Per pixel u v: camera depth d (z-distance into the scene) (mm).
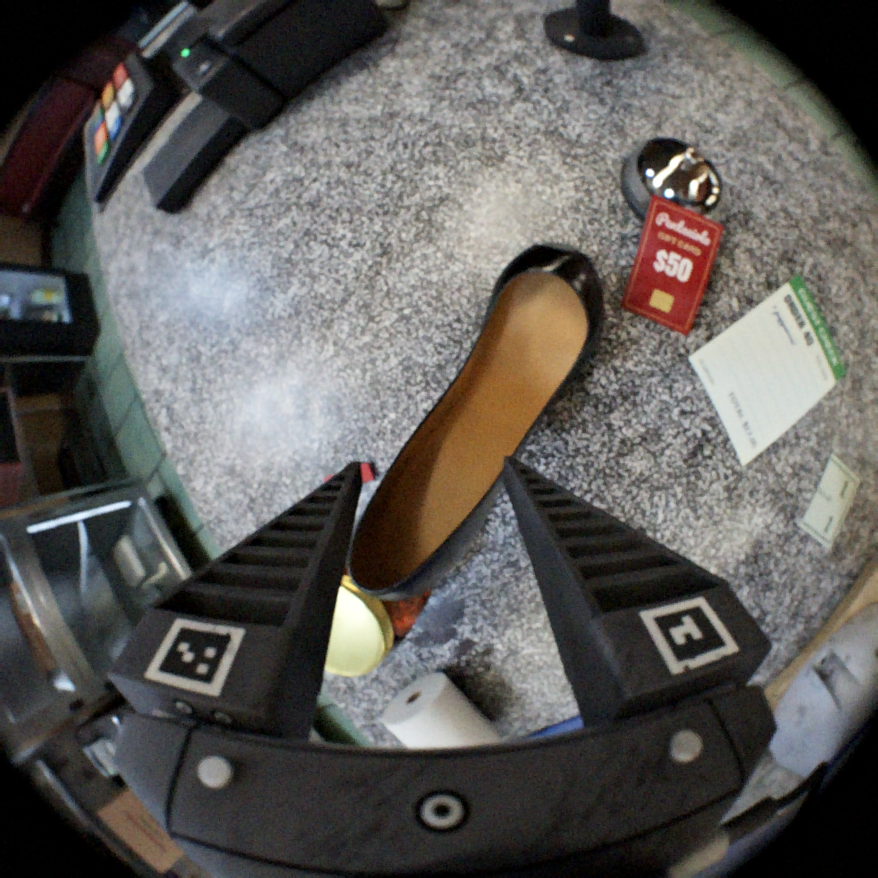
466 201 267
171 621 70
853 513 190
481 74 245
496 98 246
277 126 308
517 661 293
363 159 286
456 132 261
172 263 364
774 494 220
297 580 92
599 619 72
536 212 254
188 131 303
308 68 265
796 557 214
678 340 235
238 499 358
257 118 293
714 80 176
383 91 273
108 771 774
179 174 310
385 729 343
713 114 189
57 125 1377
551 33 210
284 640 70
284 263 318
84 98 1378
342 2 195
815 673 173
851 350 181
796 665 203
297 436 329
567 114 232
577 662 78
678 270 213
